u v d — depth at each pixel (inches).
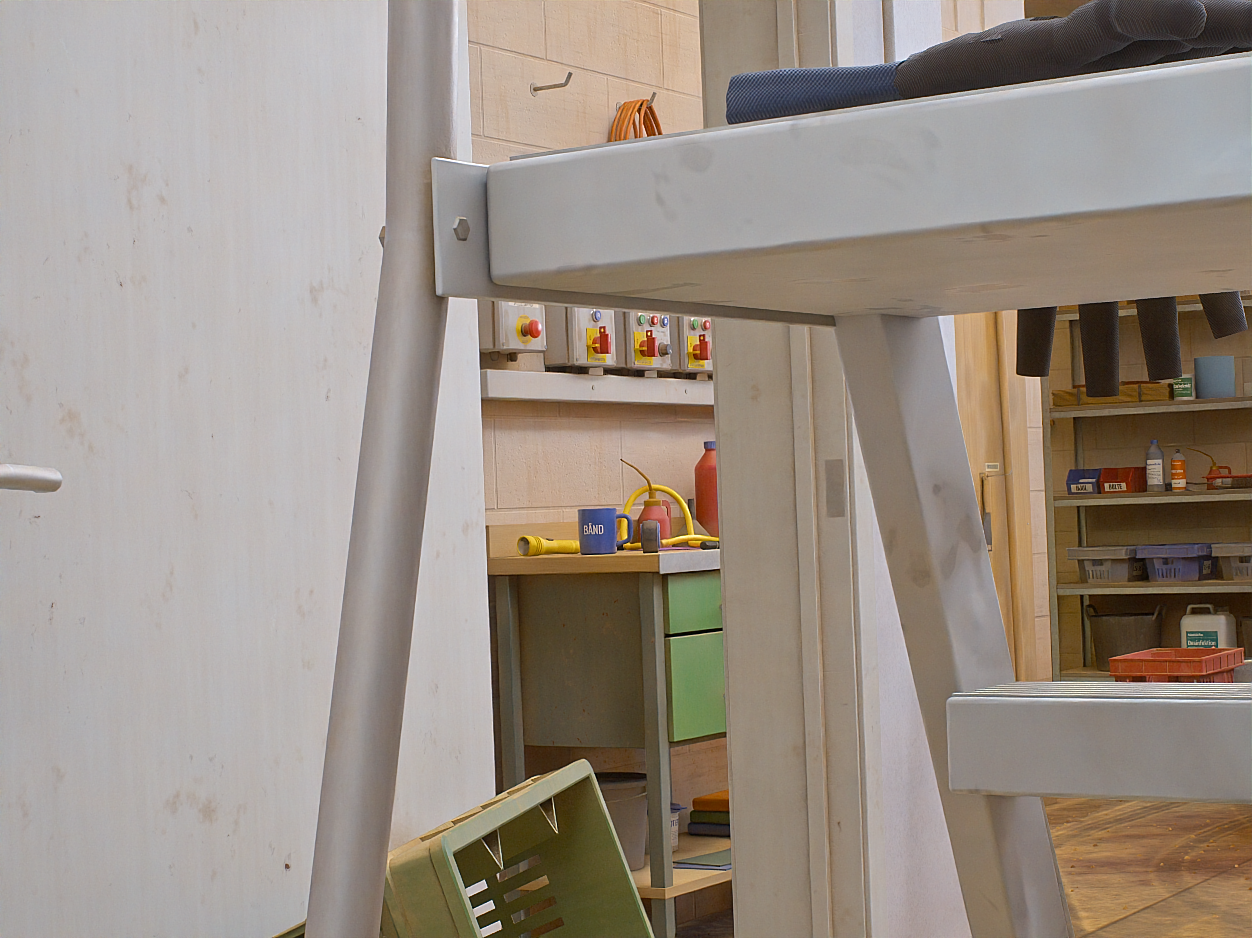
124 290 78.30
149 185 79.70
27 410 73.80
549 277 33.88
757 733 134.36
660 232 32.71
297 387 87.04
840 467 131.38
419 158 34.09
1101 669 444.81
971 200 30.03
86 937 75.23
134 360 78.63
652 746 190.75
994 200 29.85
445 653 95.60
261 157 85.57
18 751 72.78
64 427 75.34
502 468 202.05
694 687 194.55
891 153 30.67
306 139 88.19
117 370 77.82
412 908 71.21
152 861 78.38
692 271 33.57
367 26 92.24
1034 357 43.61
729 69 134.96
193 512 81.17
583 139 214.55
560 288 35.37
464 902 70.83
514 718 198.18
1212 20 33.29
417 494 33.59
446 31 34.38
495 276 34.35
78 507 75.79
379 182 92.59
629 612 193.80
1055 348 462.98
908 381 43.28
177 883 79.52
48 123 75.19
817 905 131.85
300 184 87.72
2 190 73.14
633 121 220.06
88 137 76.94
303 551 86.97
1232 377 435.30
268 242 85.76
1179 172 28.46
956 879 141.18
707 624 196.68
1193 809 288.94
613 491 216.43
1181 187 28.45
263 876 83.90
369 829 32.74
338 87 90.25
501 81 204.14
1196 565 434.66
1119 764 42.67
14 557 72.99
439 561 95.47
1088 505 459.60
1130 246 32.31
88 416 76.41
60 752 74.52
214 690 81.81
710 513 222.32
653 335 216.53
